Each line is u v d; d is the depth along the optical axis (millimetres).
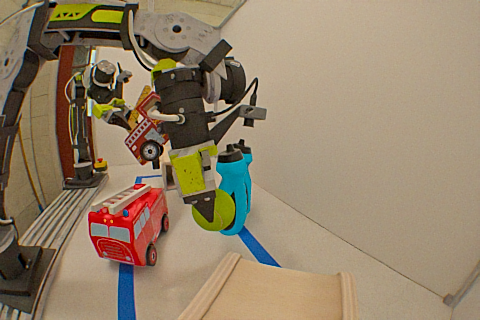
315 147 474
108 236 231
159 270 286
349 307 85
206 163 272
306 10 401
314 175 484
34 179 856
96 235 226
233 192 399
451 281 89
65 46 828
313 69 439
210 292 114
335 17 323
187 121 193
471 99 91
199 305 100
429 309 91
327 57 386
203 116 200
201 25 171
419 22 139
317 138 464
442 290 100
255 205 599
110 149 945
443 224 151
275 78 604
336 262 309
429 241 172
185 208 556
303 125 509
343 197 392
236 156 388
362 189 341
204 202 198
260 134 735
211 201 200
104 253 235
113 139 943
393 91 248
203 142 211
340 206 401
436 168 178
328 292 110
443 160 163
